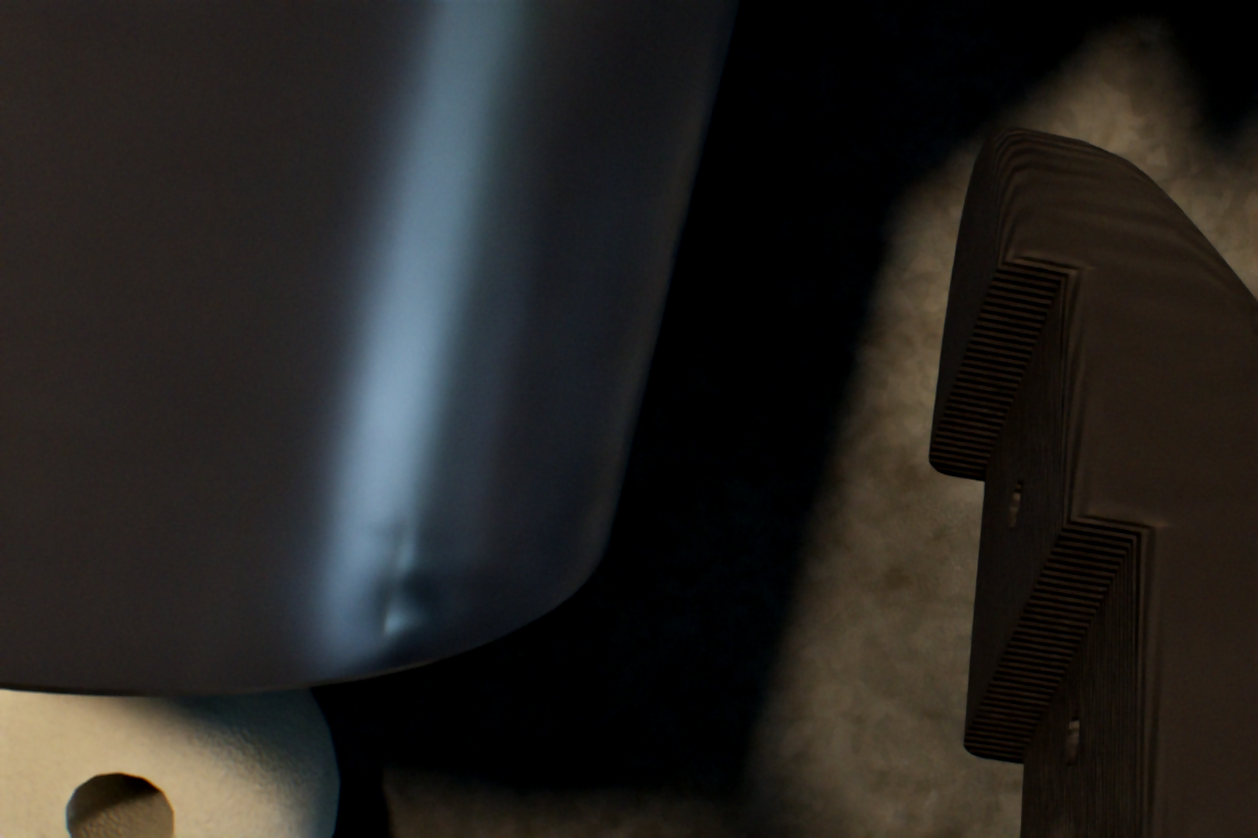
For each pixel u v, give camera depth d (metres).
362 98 0.109
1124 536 0.061
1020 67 0.197
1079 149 0.073
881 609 0.212
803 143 0.197
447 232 0.116
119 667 0.114
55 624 0.112
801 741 0.216
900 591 0.212
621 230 0.129
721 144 0.196
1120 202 0.070
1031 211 0.068
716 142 0.196
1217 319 0.067
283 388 0.113
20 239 0.104
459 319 0.119
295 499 0.116
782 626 0.212
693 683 0.213
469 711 0.212
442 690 0.211
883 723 0.216
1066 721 0.065
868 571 0.211
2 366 0.106
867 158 0.198
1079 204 0.070
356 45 0.108
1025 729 0.069
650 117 0.127
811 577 0.211
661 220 0.135
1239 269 0.205
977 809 0.220
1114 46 0.197
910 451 0.207
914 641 0.214
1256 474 0.063
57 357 0.107
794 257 0.200
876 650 0.214
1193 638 0.058
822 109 0.196
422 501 0.122
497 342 0.122
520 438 0.127
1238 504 0.062
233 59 0.105
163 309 0.108
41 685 0.113
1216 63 0.198
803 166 0.198
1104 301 0.066
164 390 0.110
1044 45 0.196
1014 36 0.196
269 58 0.106
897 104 0.197
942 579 0.212
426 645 0.127
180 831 0.184
